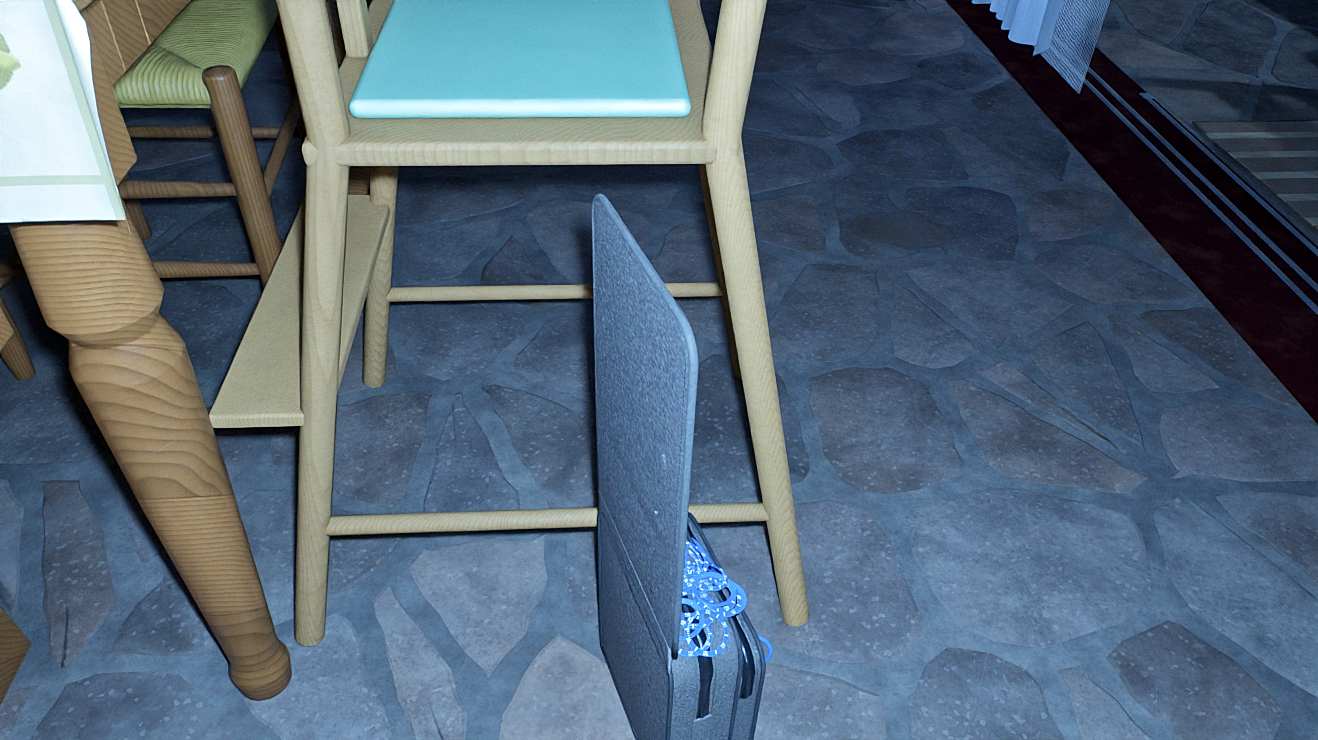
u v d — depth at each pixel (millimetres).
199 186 1175
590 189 1816
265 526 1156
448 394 1354
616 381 719
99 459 1237
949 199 1826
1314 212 1816
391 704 981
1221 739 975
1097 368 1439
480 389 1364
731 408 1345
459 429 1297
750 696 834
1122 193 1856
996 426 1332
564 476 1234
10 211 533
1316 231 1771
